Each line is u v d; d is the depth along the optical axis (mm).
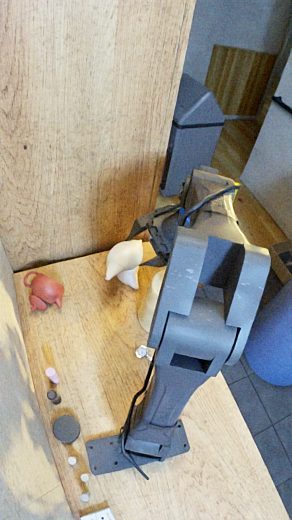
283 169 1989
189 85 1672
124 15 354
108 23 358
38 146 494
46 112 447
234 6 2048
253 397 1420
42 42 348
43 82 402
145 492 475
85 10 330
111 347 642
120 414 561
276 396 1430
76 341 641
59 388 576
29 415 439
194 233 262
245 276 253
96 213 694
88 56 393
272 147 2024
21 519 215
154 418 357
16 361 482
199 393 602
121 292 726
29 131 463
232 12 2098
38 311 670
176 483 490
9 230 628
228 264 285
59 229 690
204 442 542
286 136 1862
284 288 1280
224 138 2892
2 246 659
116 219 738
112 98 470
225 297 285
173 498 472
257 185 2310
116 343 649
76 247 768
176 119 1699
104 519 425
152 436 388
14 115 427
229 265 286
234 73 2688
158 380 315
